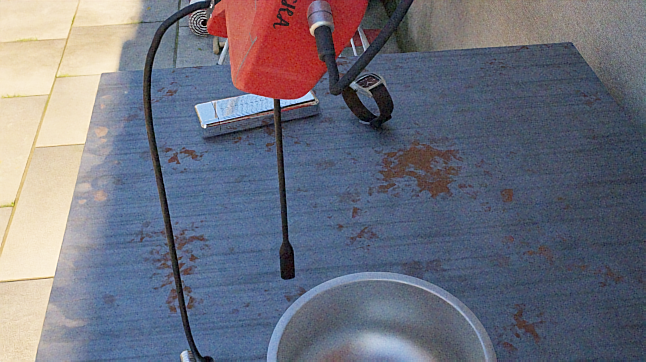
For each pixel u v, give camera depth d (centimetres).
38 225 191.7
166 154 88.6
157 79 101.6
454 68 103.1
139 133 92.0
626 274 73.1
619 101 103.9
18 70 250.8
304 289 72.0
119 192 83.3
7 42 266.5
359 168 86.3
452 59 105.0
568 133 91.2
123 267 74.4
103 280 73.1
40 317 168.2
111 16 280.3
